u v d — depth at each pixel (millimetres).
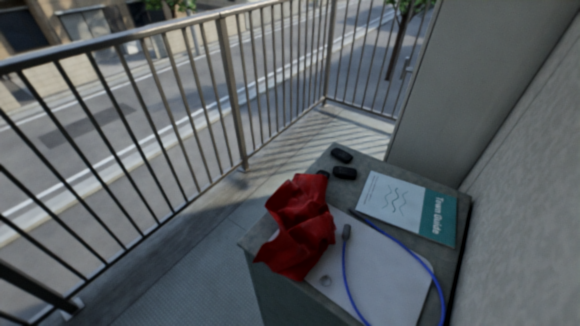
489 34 592
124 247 1380
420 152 870
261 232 528
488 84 648
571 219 242
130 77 1061
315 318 506
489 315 304
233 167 1903
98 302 1301
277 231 525
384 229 533
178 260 1476
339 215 556
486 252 398
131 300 1310
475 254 438
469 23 603
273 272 496
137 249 1528
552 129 373
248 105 1772
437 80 713
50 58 814
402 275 456
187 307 1287
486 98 668
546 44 546
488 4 564
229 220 1689
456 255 489
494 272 342
